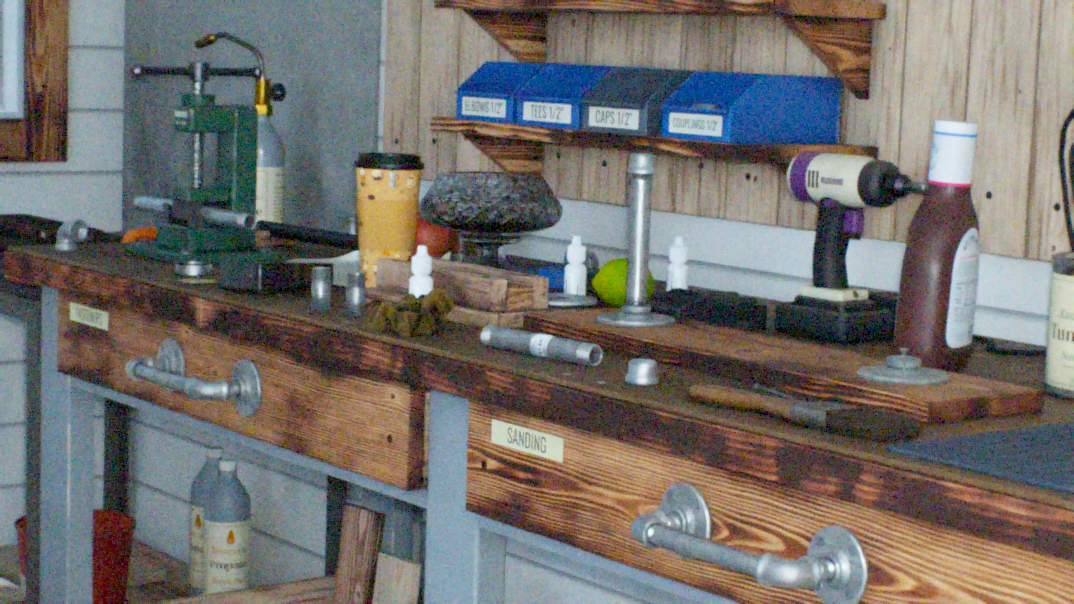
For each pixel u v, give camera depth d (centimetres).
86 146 388.9
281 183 326.8
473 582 209.3
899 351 200.1
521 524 199.2
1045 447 163.2
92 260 272.0
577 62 282.3
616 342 208.0
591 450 190.3
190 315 244.9
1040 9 221.2
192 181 277.2
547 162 288.5
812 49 236.1
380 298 236.8
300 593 300.7
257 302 236.2
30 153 380.5
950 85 231.0
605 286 240.8
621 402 183.6
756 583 173.8
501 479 201.4
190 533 344.2
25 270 280.9
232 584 333.1
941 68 231.9
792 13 229.1
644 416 181.1
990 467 154.9
